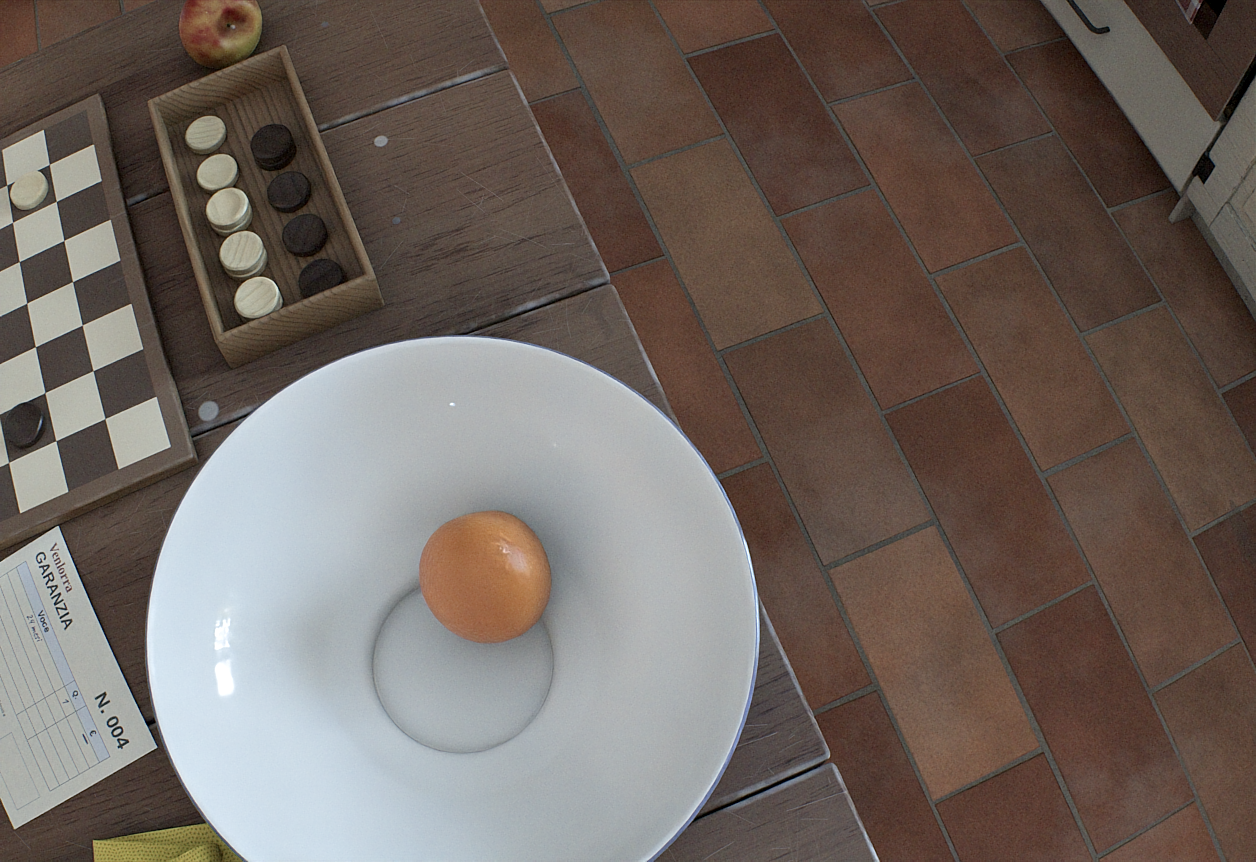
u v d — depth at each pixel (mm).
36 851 599
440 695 635
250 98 794
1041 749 1379
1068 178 1700
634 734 599
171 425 690
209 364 719
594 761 600
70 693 635
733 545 582
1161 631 1432
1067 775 1362
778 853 611
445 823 587
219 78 769
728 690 567
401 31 823
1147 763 1366
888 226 1658
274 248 746
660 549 627
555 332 729
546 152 781
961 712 1395
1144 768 1363
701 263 1631
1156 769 1362
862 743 1382
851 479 1512
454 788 604
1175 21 1413
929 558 1471
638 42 1784
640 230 1650
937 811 1352
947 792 1359
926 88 1763
